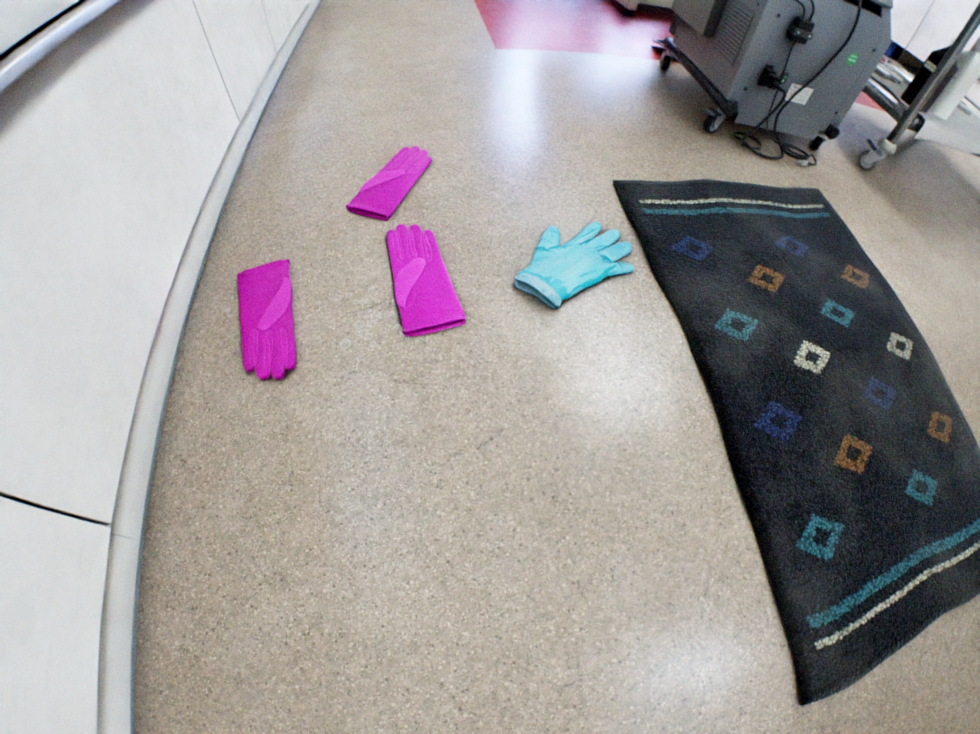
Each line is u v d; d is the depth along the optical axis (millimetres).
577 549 446
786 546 434
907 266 717
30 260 258
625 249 656
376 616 406
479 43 1122
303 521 452
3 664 179
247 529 444
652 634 399
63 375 295
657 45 1219
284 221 693
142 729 321
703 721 349
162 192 455
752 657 380
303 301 605
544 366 559
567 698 368
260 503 459
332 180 750
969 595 376
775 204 763
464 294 616
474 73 1000
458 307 592
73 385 306
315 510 459
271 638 387
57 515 267
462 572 432
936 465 483
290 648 384
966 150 754
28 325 257
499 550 445
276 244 664
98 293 345
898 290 675
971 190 993
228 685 358
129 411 384
